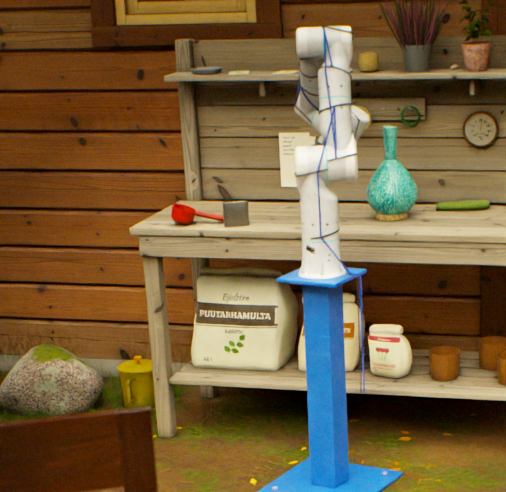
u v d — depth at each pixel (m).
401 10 5.251
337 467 5.048
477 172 5.458
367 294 5.980
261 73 5.424
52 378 5.837
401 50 5.365
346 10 5.550
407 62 5.238
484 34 5.424
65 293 6.340
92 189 6.119
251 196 5.740
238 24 5.667
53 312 6.392
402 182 5.202
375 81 5.434
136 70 5.869
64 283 6.331
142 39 5.793
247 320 5.553
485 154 5.425
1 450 3.107
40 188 6.183
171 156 5.967
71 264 6.279
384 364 5.437
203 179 5.768
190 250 5.308
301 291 6.044
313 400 4.977
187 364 5.741
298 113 5.059
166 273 6.171
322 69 4.647
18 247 6.332
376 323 5.995
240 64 5.552
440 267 5.830
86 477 3.175
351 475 5.176
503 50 5.265
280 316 5.532
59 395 5.879
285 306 5.547
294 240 5.183
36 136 6.100
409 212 5.390
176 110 5.887
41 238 6.271
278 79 5.360
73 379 5.828
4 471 3.126
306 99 4.933
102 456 3.166
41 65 5.973
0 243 6.335
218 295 5.587
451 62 5.332
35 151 6.125
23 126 6.098
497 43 5.262
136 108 5.930
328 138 4.667
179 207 5.359
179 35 5.746
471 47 5.141
